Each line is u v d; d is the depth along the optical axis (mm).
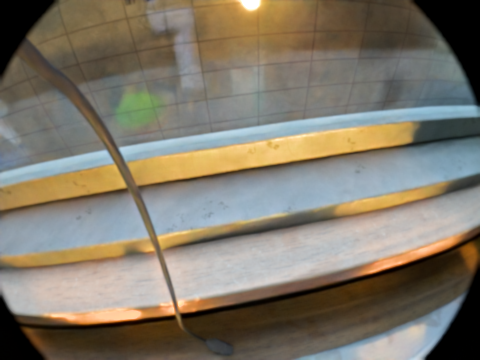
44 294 157
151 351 258
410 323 230
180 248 183
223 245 182
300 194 190
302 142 202
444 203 192
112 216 187
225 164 206
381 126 203
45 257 168
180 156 191
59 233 177
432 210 188
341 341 252
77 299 155
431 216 184
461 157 210
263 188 198
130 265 174
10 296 153
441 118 208
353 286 299
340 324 266
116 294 157
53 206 201
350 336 254
